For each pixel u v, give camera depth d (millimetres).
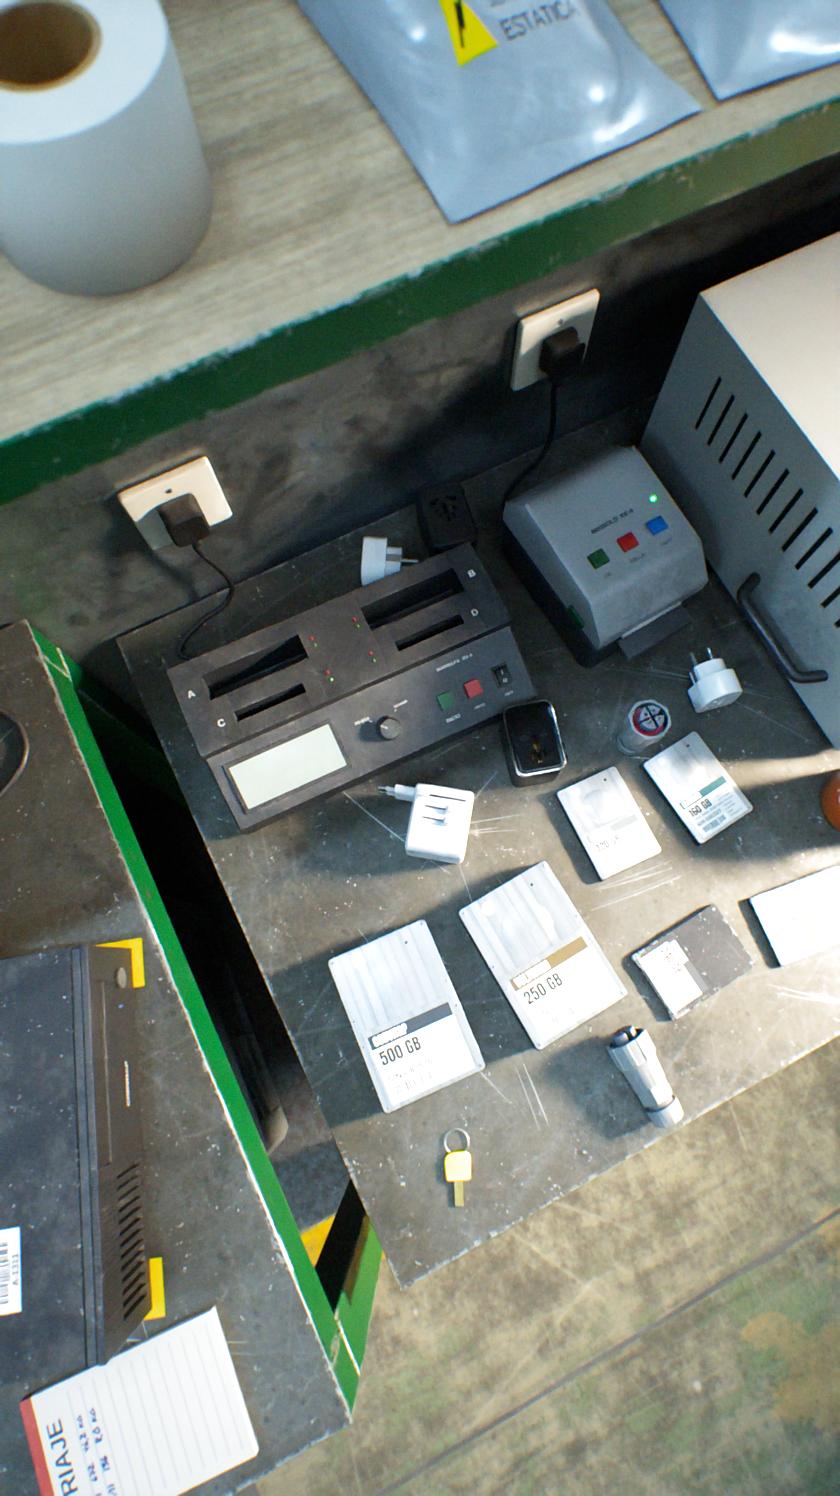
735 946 755
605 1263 1395
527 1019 720
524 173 320
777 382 655
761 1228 1409
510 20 317
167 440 642
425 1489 1307
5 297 309
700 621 853
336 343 319
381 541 831
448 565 785
